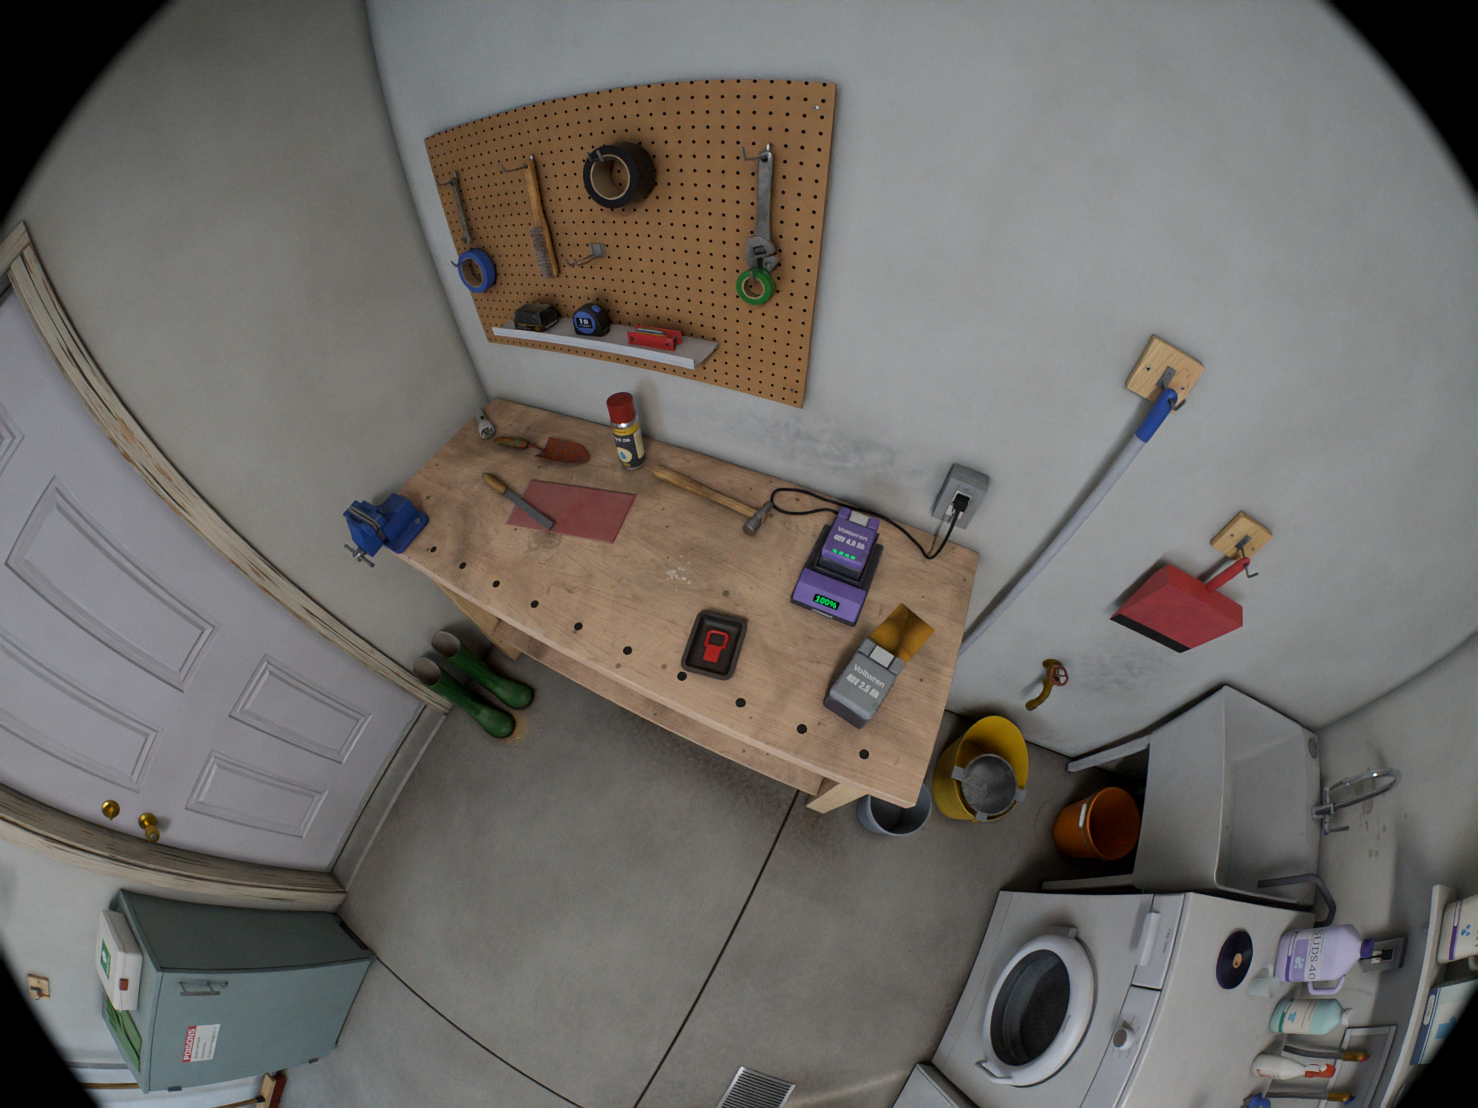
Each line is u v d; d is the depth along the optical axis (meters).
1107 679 1.139
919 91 0.367
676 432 1.144
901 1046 1.073
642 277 0.775
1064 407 0.655
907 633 0.908
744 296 0.690
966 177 0.446
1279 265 0.269
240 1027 0.436
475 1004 1.094
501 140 0.570
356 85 0.402
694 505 1.074
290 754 1.055
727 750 1.417
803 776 1.375
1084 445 0.687
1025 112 0.331
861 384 0.818
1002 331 0.611
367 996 1.015
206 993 0.356
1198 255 0.347
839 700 0.762
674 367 0.940
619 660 0.872
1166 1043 0.400
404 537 1.009
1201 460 0.567
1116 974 0.630
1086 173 0.357
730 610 0.933
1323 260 0.208
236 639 0.818
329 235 0.611
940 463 0.880
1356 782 0.447
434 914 1.256
